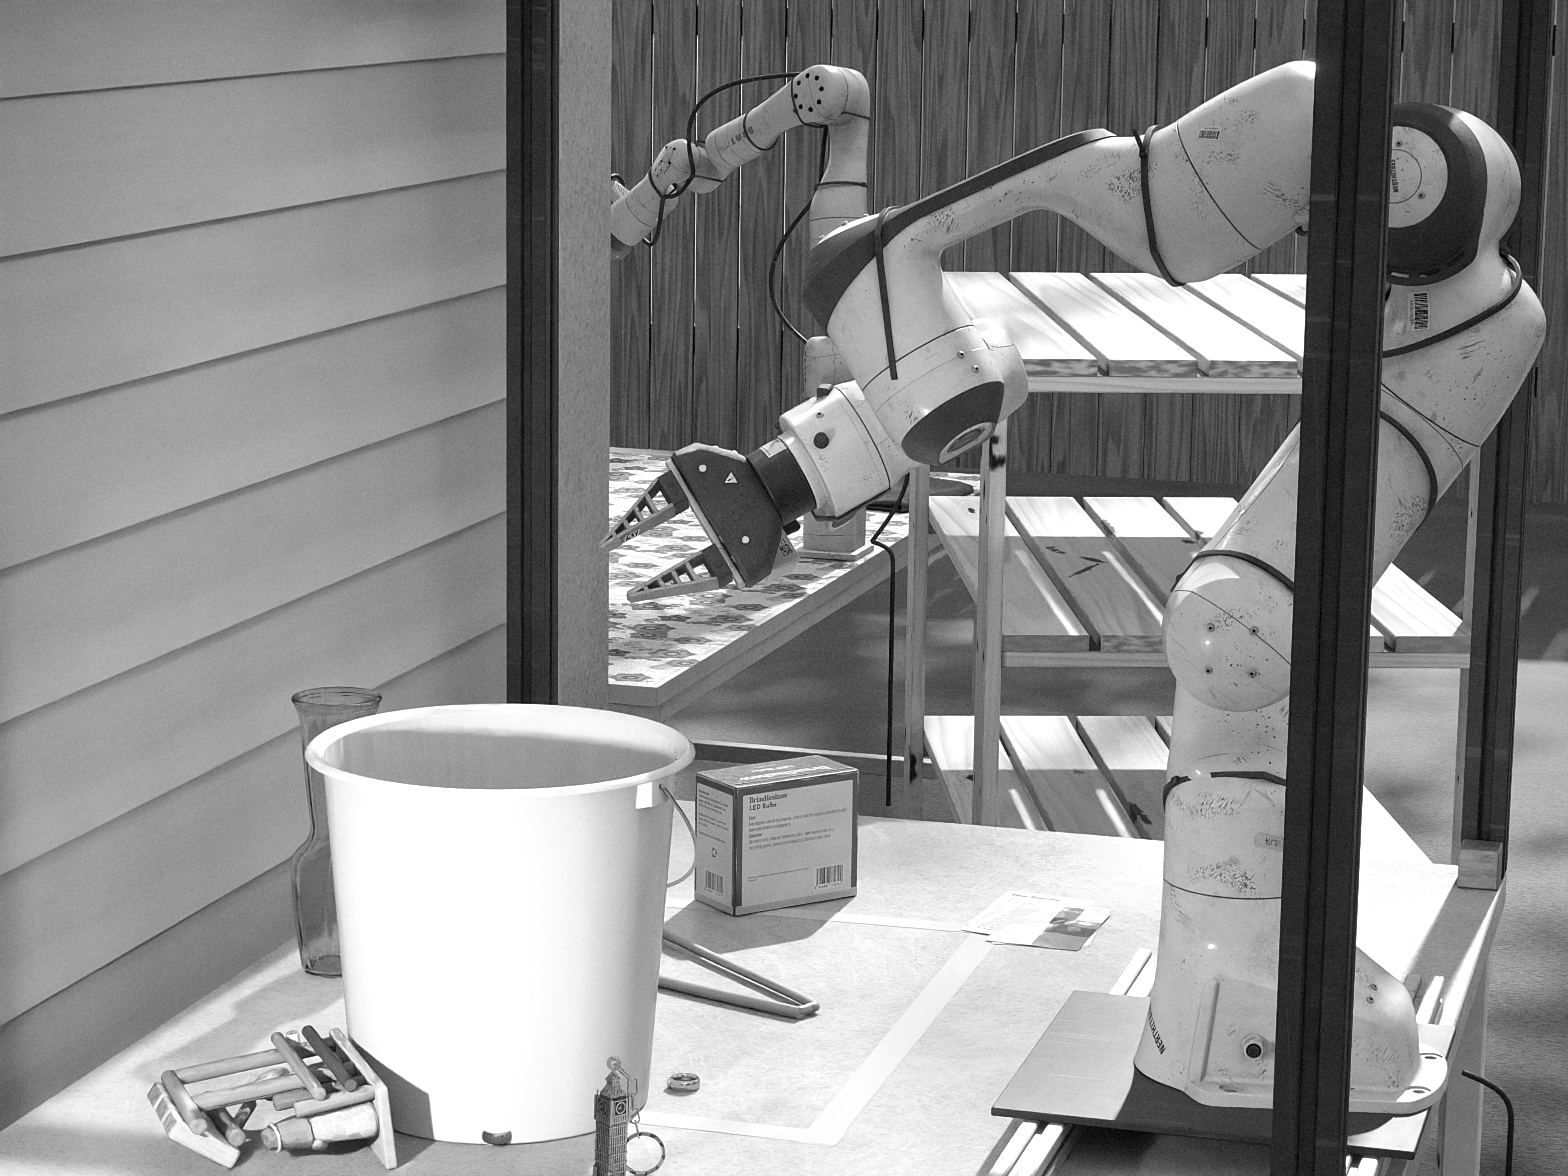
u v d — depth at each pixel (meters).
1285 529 2.457
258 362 3.039
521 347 3.431
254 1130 2.547
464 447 3.498
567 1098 2.529
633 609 5.161
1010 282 4.714
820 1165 2.492
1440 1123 4.084
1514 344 2.434
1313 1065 2.085
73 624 2.747
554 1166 2.483
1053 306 4.331
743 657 5.032
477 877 2.471
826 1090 2.651
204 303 2.926
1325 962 2.063
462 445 3.493
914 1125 2.577
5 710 2.648
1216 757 2.539
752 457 2.685
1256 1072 2.536
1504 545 3.206
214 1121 2.509
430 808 2.464
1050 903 3.153
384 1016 2.528
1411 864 3.308
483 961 2.487
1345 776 2.041
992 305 4.332
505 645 3.643
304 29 3.074
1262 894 2.527
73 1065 2.795
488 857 2.467
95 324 2.748
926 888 3.203
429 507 3.415
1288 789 2.052
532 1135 2.525
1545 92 3.135
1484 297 2.428
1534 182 3.143
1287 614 2.426
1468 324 2.420
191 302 2.903
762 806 3.101
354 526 3.249
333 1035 2.573
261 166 3.010
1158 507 4.721
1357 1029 2.521
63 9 2.668
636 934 2.540
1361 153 1.978
